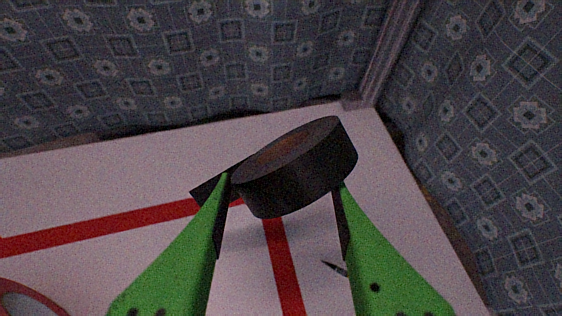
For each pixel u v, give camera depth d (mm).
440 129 393
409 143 476
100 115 466
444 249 403
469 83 335
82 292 359
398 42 420
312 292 368
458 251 1254
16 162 453
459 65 358
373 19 428
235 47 420
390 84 497
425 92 435
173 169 456
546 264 294
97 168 452
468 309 364
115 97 445
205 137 491
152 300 128
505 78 295
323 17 402
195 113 496
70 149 469
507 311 344
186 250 150
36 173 444
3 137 437
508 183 327
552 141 274
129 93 439
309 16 389
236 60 439
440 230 418
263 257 389
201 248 151
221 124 507
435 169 423
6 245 386
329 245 401
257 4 364
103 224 405
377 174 464
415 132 460
